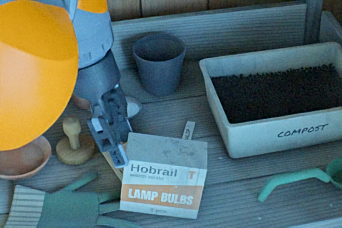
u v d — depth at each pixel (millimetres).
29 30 460
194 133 1221
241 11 1367
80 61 884
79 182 1104
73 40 522
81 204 1067
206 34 1383
